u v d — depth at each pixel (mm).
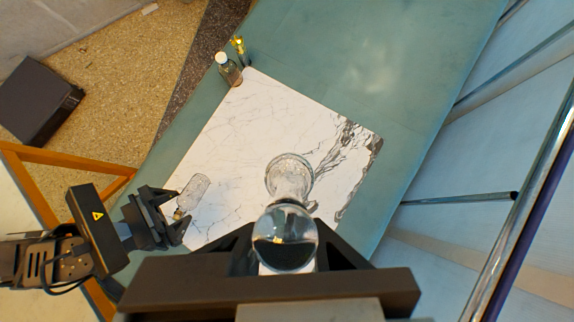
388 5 651
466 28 620
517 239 302
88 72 1556
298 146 595
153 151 626
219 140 614
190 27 1560
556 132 326
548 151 322
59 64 1585
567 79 534
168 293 68
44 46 1544
